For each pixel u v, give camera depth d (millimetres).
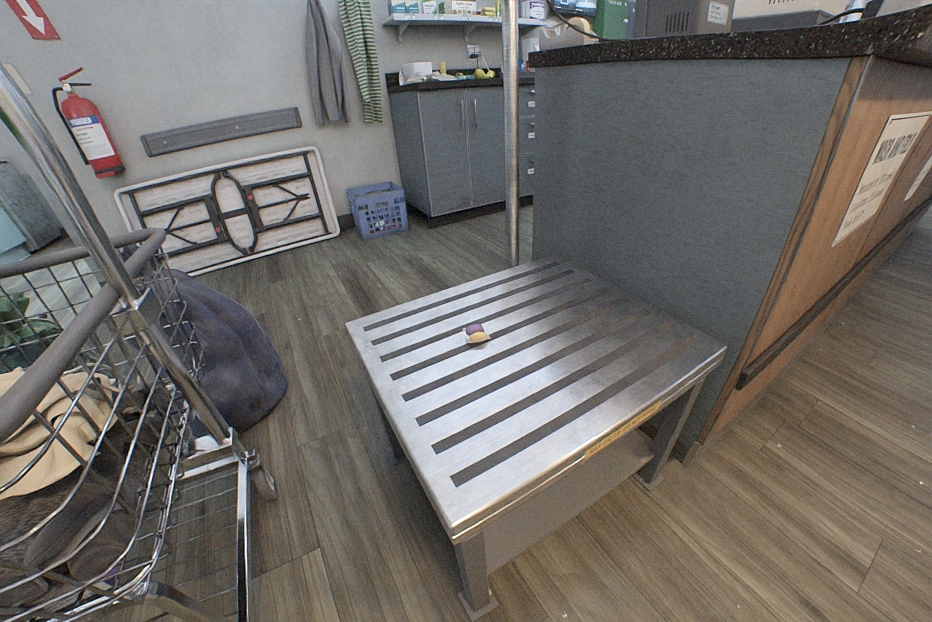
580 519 766
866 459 783
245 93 1858
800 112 427
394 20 1924
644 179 702
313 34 1780
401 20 1944
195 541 741
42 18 1305
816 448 834
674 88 576
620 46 627
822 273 707
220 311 925
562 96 808
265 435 1014
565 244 989
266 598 646
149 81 1592
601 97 717
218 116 1842
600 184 808
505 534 650
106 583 522
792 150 455
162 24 1509
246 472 752
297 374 1241
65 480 367
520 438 460
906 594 551
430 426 486
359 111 2228
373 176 2483
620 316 677
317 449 968
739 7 817
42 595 305
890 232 1204
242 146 1982
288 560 714
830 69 380
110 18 1403
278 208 2187
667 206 678
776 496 746
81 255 507
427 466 434
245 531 636
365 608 635
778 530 680
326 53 1852
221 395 915
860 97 387
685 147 602
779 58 424
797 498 732
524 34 2462
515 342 631
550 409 498
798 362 1114
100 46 1429
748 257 570
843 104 383
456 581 675
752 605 573
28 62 1340
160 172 1814
